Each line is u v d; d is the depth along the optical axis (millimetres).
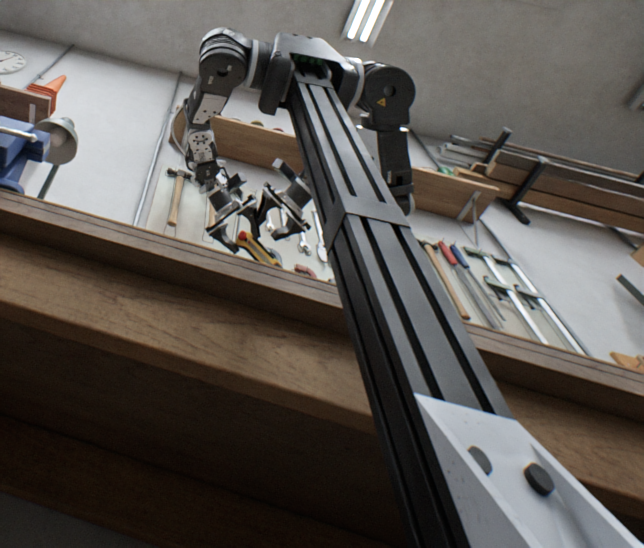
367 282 294
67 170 1518
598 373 494
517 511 177
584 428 474
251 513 709
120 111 1980
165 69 2536
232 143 1758
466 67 2209
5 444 729
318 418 604
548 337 1234
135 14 2425
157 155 1686
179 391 639
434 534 189
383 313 266
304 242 1374
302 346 497
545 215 1877
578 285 1493
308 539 694
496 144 2026
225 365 459
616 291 1503
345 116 526
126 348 471
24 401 736
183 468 731
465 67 2210
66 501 678
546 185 1814
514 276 1447
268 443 653
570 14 2018
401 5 2141
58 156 1067
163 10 2384
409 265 307
